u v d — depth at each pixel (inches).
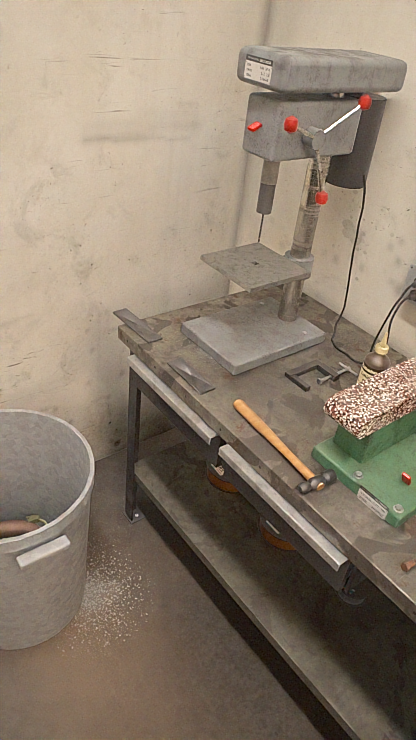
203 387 60.50
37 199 66.88
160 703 66.84
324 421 58.43
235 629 75.63
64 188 68.24
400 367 54.02
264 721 66.37
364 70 53.19
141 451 100.95
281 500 51.78
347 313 76.45
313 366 65.25
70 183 68.37
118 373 90.20
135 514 89.19
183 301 90.65
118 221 75.41
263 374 63.97
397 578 43.83
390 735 56.48
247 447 54.18
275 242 83.58
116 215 74.73
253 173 83.08
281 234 82.12
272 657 72.97
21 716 63.85
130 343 67.59
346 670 61.73
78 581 70.77
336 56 51.57
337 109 55.14
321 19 66.23
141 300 85.16
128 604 76.94
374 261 70.51
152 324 69.98
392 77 56.02
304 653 62.89
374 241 69.64
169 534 87.14
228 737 64.51
